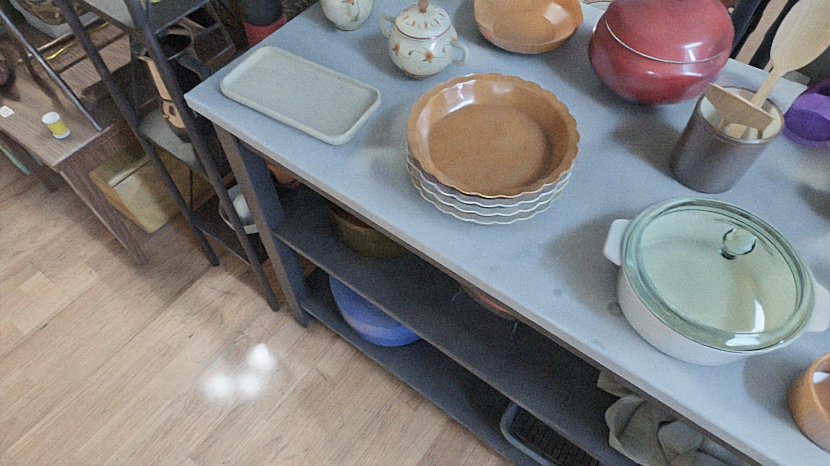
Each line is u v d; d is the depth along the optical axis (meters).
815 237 0.591
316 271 1.228
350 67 0.751
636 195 0.624
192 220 1.211
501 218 0.570
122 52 1.223
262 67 0.744
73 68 1.193
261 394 1.193
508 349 0.826
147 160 1.281
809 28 0.554
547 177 0.543
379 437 1.141
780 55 0.566
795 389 0.480
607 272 0.567
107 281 1.354
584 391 0.790
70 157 1.058
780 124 0.563
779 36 0.561
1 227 1.446
